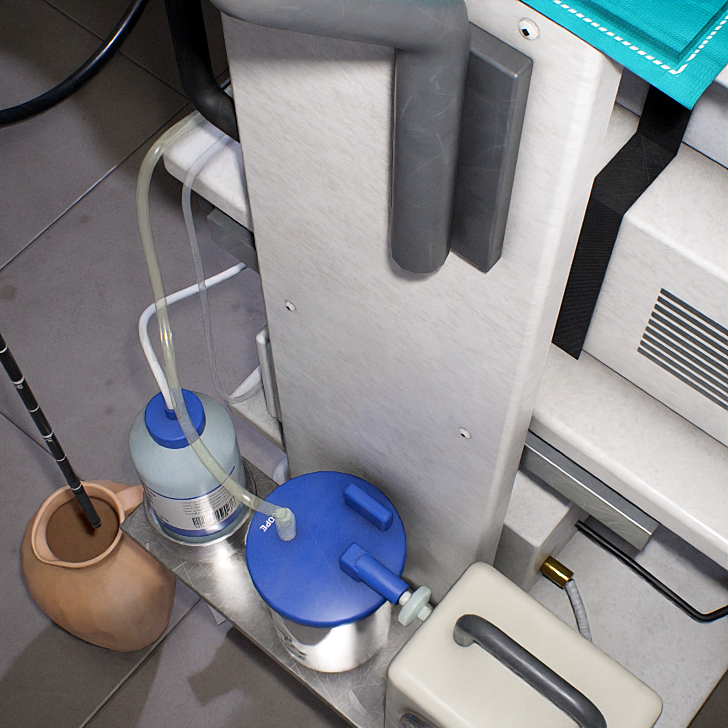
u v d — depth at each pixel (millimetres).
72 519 1581
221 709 1652
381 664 1091
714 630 1103
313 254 749
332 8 367
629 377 772
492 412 740
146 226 2006
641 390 785
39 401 1863
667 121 657
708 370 708
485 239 577
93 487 1434
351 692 1080
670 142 667
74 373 1884
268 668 1677
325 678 1086
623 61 444
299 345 875
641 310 710
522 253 588
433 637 877
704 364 706
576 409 779
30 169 2059
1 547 1758
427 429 828
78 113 2112
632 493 766
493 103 497
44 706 1656
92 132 2093
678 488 754
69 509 1560
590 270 711
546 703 856
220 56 2167
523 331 643
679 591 1119
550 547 1039
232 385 1873
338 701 1077
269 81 633
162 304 1018
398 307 722
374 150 612
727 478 757
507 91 486
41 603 1456
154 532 1132
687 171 668
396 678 868
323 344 843
